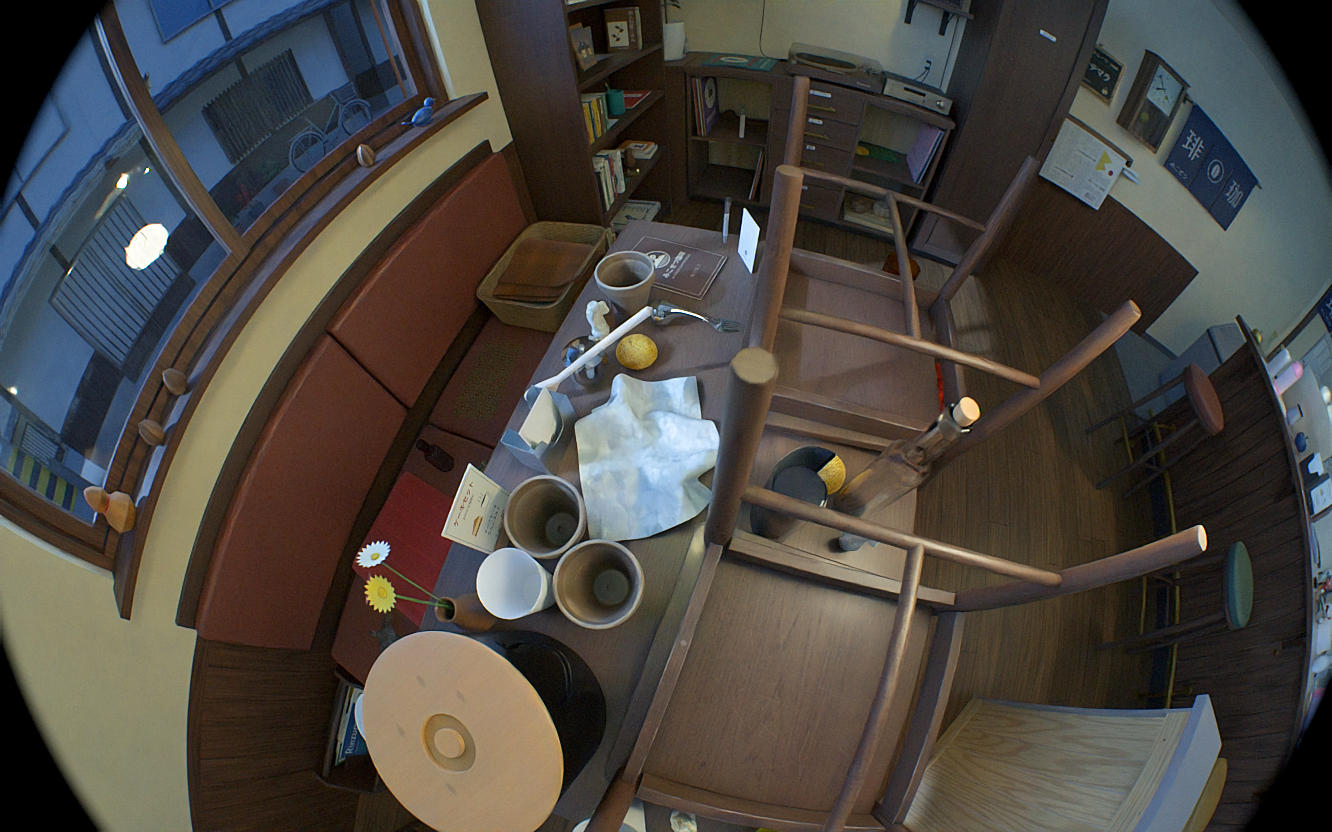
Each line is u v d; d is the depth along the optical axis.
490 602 0.439
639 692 0.432
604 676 0.482
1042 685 0.859
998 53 0.753
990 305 1.716
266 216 0.467
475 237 0.998
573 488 0.512
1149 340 1.603
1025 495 1.228
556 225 1.170
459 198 0.877
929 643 1.026
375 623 0.735
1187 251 0.916
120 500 0.192
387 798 0.765
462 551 0.569
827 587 0.484
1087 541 1.090
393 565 0.763
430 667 0.299
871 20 1.099
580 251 1.083
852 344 0.669
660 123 1.565
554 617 0.522
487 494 0.518
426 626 0.509
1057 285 1.830
